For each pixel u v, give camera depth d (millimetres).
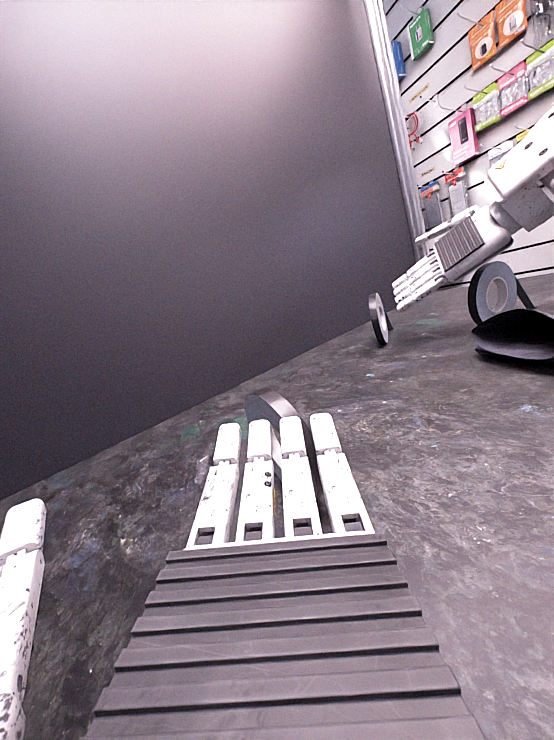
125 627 186
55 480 478
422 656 57
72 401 508
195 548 96
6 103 434
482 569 148
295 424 169
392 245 810
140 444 500
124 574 230
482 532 166
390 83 717
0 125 433
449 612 136
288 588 74
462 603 138
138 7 495
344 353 592
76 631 196
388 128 764
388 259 809
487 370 333
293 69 630
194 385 601
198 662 60
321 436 158
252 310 642
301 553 86
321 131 676
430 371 381
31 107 447
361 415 335
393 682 53
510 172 325
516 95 980
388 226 797
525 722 101
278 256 657
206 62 551
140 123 513
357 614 65
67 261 485
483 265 423
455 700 50
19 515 125
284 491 127
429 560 161
